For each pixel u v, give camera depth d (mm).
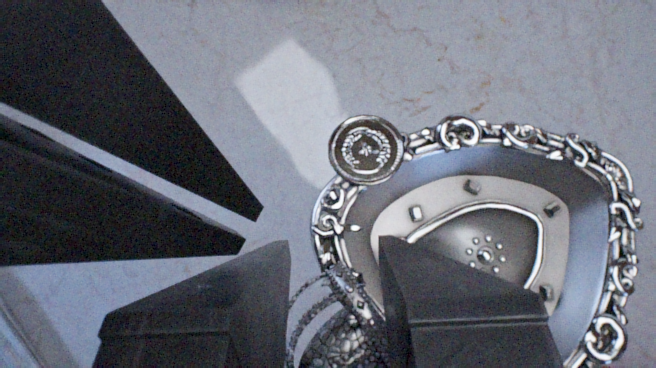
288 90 513
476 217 204
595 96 531
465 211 204
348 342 167
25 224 81
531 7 531
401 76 520
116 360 92
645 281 528
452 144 195
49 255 87
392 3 522
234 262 145
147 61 88
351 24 519
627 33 536
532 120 527
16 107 73
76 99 80
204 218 130
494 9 528
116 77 84
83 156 119
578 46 532
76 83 79
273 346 140
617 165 198
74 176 85
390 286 132
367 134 197
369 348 164
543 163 203
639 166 532
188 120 102
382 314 185
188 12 510
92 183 89
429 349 89
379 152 194
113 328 95
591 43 533
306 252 509
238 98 510
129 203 98
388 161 192
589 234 201
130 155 93
